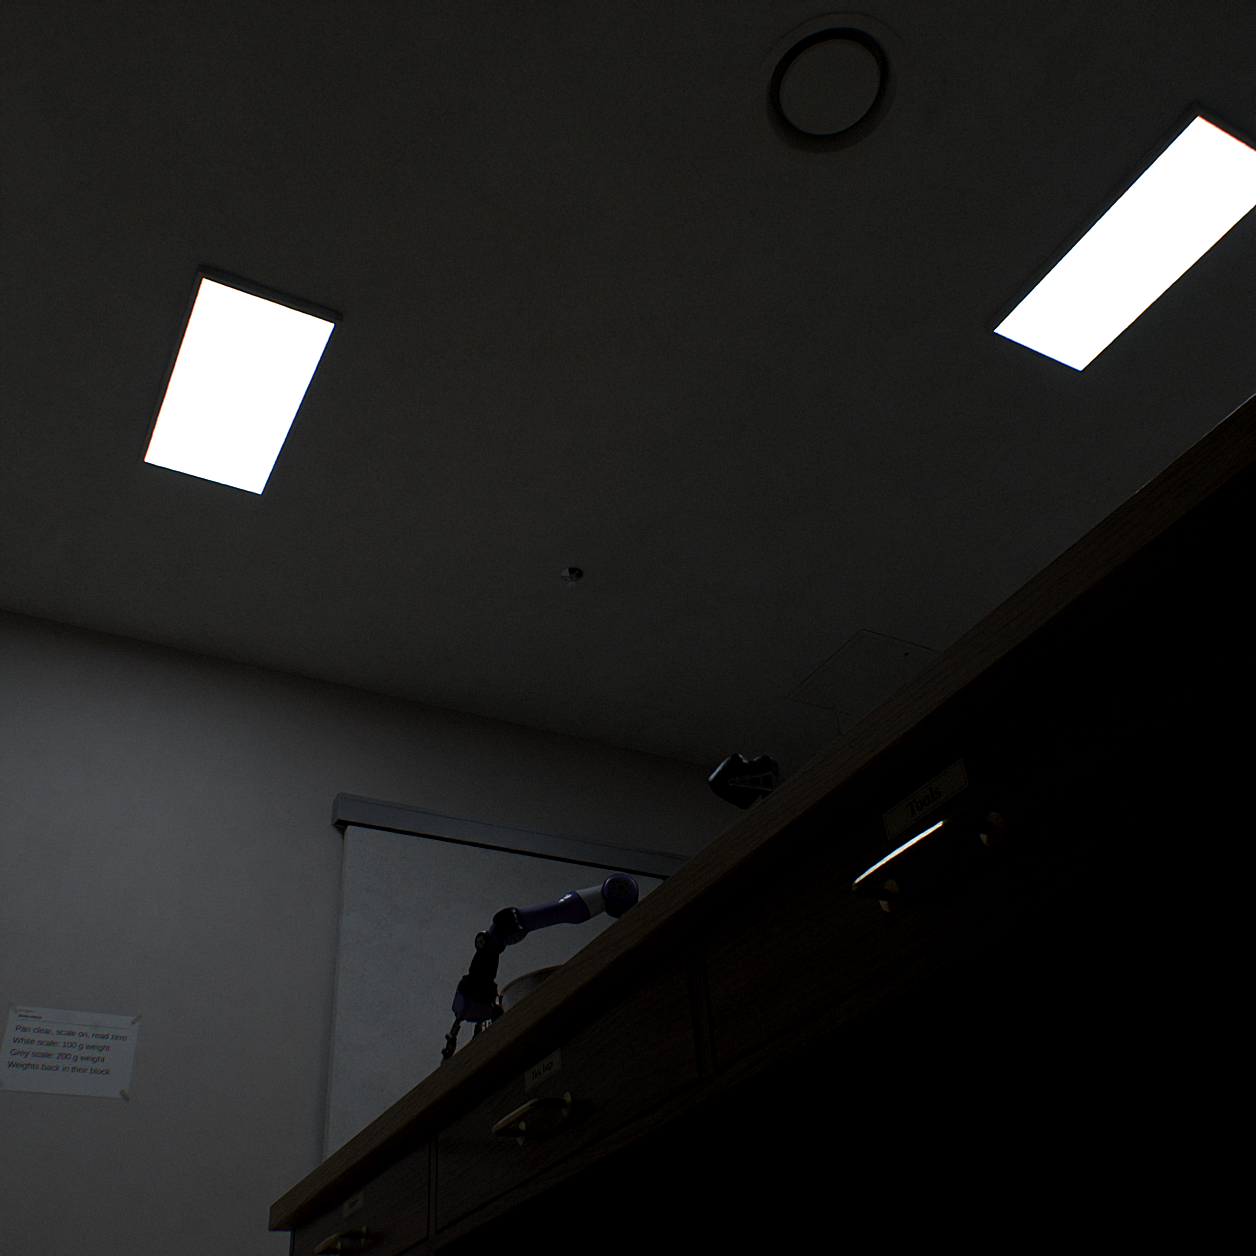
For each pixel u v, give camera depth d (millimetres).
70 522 3265
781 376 3033
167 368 2842
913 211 2677
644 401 3067
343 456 3143
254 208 2553
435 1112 1540
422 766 3936
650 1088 1127
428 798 3880
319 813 3664
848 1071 1004
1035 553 3674
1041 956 824
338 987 3344
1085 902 755
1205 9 2358
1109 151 2592
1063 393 3150
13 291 2673
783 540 3540
